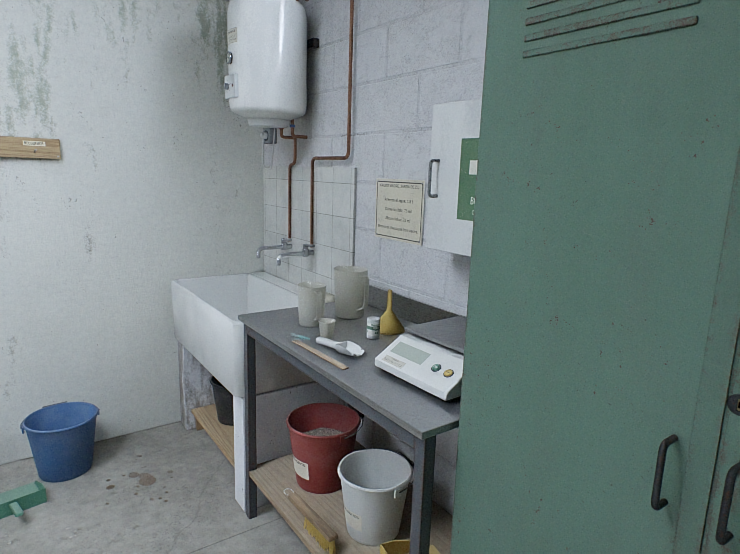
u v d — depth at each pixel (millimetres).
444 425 1195
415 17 1865
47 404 2587
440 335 1476
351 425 2135
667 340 803
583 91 880
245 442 2142
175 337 2823
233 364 2105
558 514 997
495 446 1115
